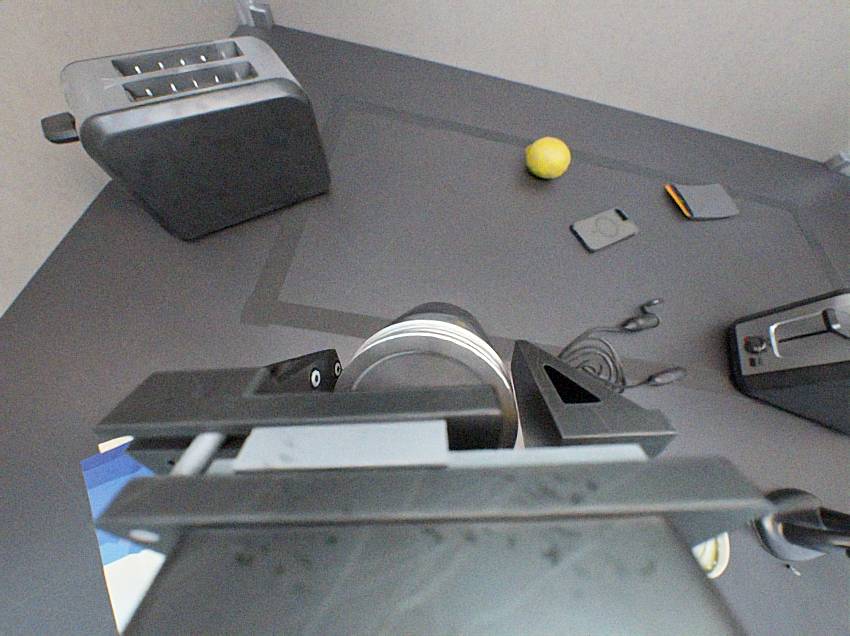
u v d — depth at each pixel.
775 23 0.580
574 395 0.089
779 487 0.409
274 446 0.050
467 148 0.604
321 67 0.643
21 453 0.299
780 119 0.740
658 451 0.076
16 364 0.331
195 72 0.319
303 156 0.411
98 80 0.290
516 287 0.480
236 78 0.345
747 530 0.378
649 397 0.435
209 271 0.412
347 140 0.561
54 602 0.260
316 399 0.056
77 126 0.277
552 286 0.492
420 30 0.668
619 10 0.596
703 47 0.631
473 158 0.594
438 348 0.090
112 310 0.371
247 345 0.379
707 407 0.443
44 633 0.251
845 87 0.659
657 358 0.465
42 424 0.312
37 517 0.282
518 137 0.645
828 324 0.351
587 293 0.497
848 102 0.685
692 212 0.608
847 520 0.351
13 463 0.295
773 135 0.778
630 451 0.051
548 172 0.562
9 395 0.318
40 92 0.350
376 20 0.660
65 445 0.308
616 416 0.075
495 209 0.545
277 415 0.053
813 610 0.351
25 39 0.328
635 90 0.725
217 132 0.328
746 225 0.644
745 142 0.798
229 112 0.320
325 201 0.493
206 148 0.334
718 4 0.568
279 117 0.353
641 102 0.748
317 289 0.426
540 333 0.452
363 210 0.497
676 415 0.430
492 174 0.583
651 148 0.710
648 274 0.537
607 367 0.445
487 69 0.724
